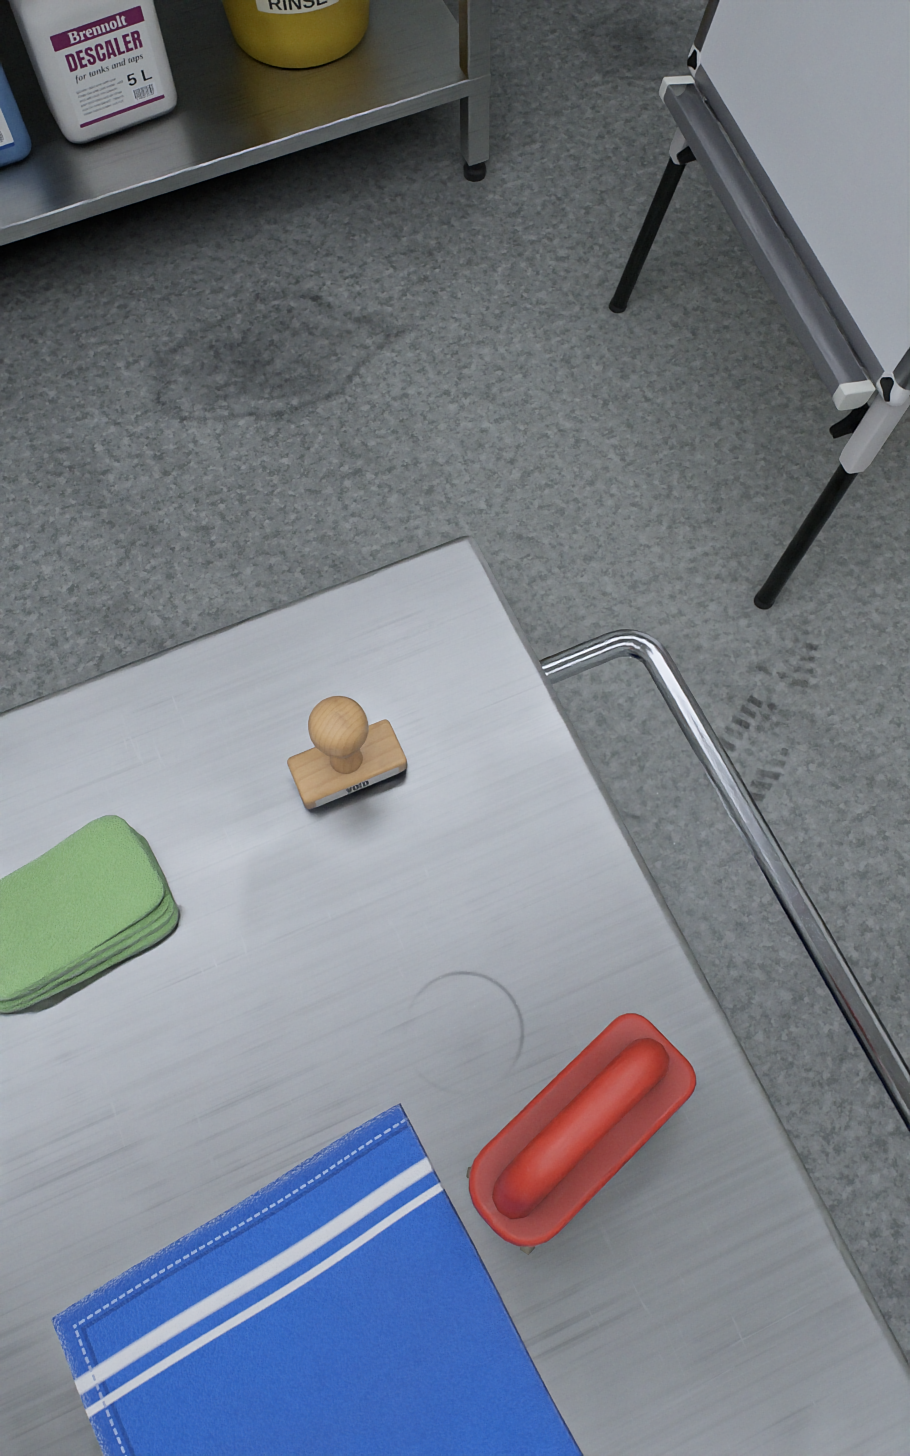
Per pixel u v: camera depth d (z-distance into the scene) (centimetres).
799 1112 146.0
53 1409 56.7
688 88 160.0
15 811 68.9
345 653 72.8
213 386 191.7
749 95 149.4
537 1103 57.7
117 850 65.2
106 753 70.3
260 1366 57.1
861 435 145.3
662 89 158.9
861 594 175.1
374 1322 57.8
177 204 207.7
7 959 63.2
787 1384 56.8
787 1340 57.5
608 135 213.4
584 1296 58.4
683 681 73.5
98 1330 57.7
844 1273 58.7
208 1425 56.1
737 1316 58.0
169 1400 56.5
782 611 174.0
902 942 154.3
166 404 190.3
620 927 65.8
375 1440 55.8
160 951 65.5
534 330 195.6
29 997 63.6
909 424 187.2
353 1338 57.5
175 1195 60.4
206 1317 57.9
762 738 166.0
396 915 66.2
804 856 159.1
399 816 68.5
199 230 205.2
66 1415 56.6
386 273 200.9
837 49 133.4
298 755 68.3
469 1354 57.2
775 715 167.4
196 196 208.4
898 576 176.2
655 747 165.6
